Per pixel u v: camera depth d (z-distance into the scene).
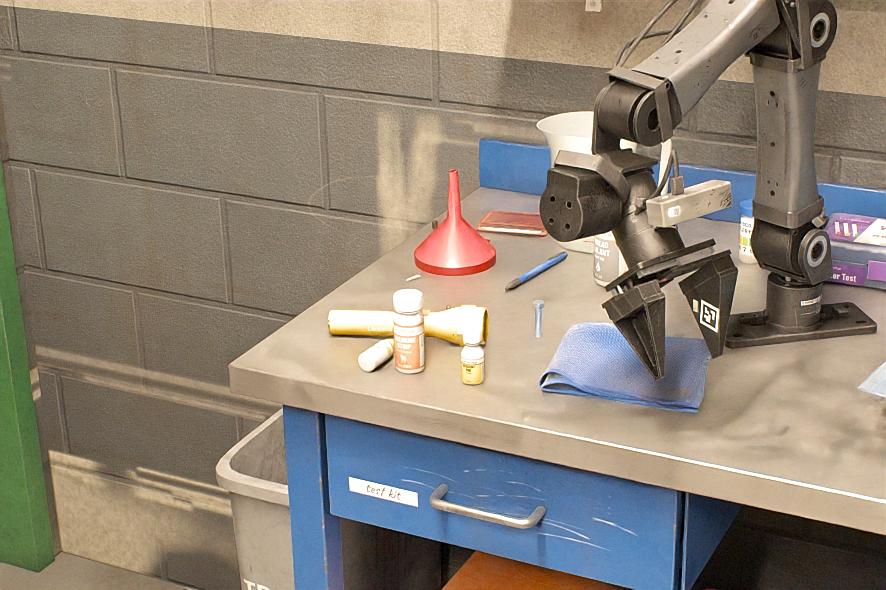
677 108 1.612
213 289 2.751
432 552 2.580
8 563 3.134
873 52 2.096
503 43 2.333
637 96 1.584
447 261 2.090
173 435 2.920
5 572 3.109
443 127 2.430
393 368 1.835
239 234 2.682
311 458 1.901
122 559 3.102
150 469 2.978
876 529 1.553
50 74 2.742
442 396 1.766
